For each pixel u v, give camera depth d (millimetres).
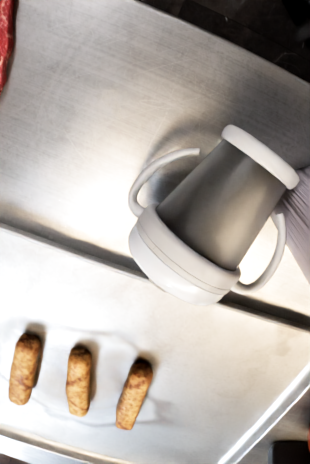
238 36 1062
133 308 327
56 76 245
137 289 318
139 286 316
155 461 447
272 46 1069
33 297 328
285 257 301
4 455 2221
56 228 299
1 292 328
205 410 390
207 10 1032
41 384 385
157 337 342
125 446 433
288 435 417
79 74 244
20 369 340
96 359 360
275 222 268
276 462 392
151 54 237
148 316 331
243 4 1017
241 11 1027
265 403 382
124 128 261
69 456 433
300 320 331
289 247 236
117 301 325
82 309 331
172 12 1040
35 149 270
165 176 275
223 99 248
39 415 413
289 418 400
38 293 326
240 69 238
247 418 395
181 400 383
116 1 221
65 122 260
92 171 276
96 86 248
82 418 409
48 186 283
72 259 307
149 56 237
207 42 231
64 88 249
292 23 1032
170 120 257
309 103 245
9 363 373
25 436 432
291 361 350
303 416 398
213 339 340
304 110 248
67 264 310
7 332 351
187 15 1042
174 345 345
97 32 231
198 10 1033
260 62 235
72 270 312
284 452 403
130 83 246
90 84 247
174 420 401
